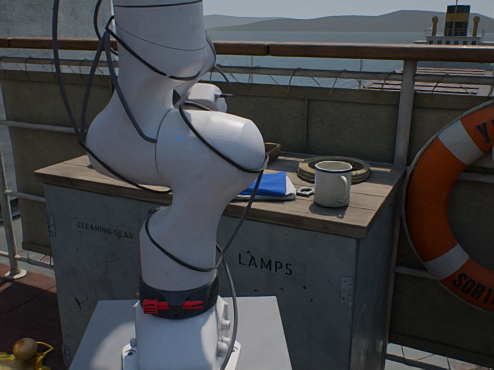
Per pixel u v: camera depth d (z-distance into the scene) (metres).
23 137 2.246
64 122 2.105
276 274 1.176
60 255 1.482
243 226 1.179
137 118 0.648
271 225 1.145
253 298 0.972
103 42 0.618
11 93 2.188
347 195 1.139
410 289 1.649
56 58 0.617
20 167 2.315
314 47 1.472
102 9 5.922
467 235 1.529
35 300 2.260
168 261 0.702
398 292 1.672
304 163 1.401
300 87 1.614
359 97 1.542
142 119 0.652
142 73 0.611
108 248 1.389
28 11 3.466
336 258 1.098
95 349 0.817
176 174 0.658
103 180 1.333
